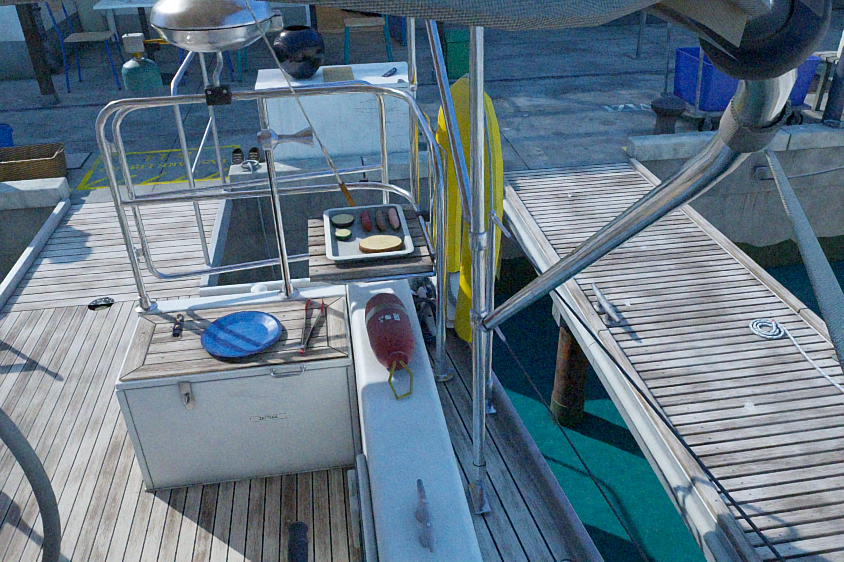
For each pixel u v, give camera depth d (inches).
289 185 168.18
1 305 124.28
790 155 186.17
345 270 66.27
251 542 79.94
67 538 80.82
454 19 6.36
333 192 171.50
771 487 85.56
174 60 286.34
